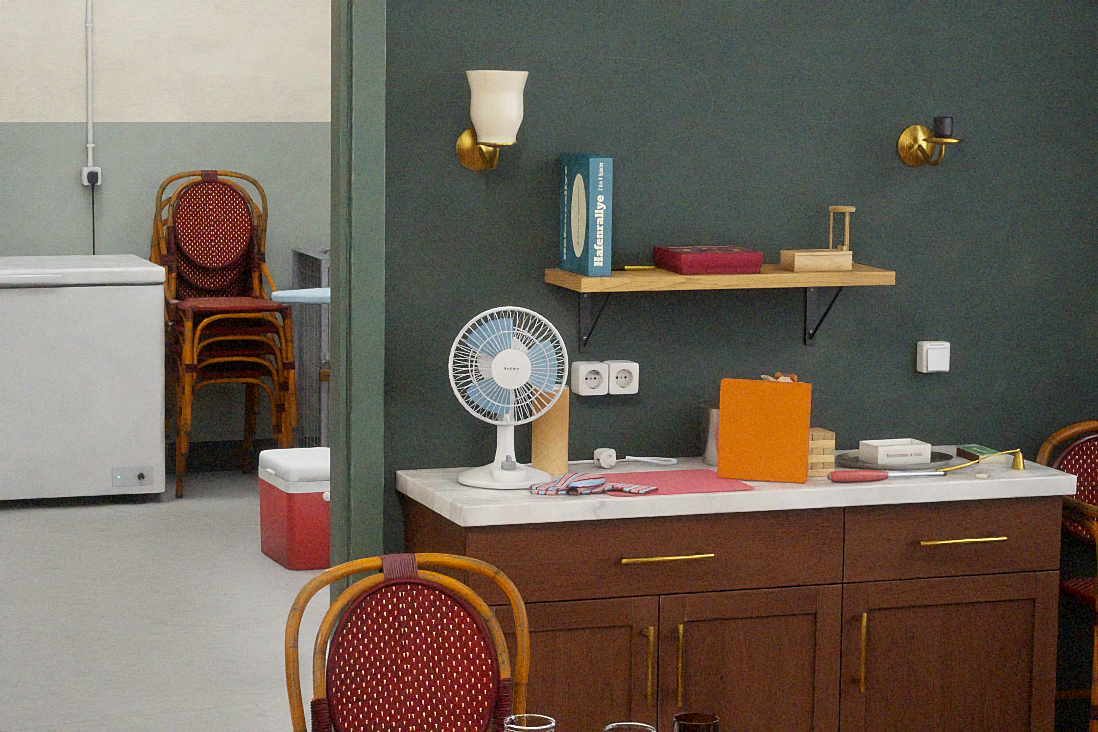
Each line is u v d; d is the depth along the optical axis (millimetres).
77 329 10055
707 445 5916
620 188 5902
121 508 10136
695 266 5769
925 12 6089
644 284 5710
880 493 5704
